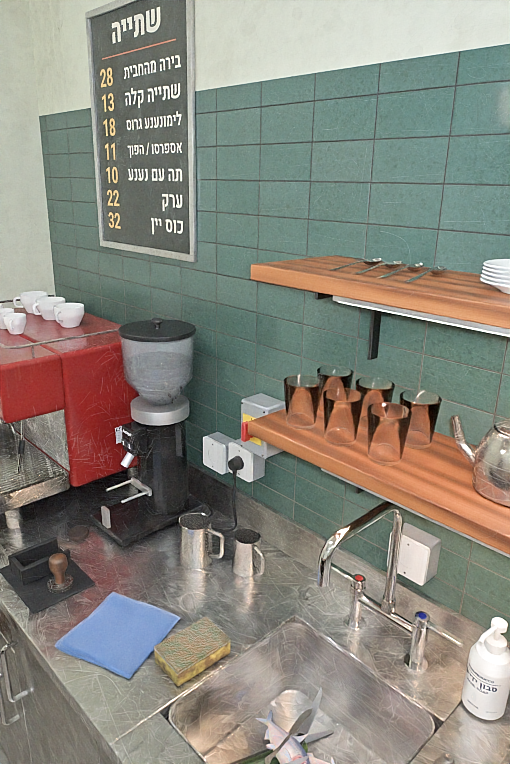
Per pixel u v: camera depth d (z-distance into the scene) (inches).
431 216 39.02
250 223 51.89
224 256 55.46
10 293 80.31
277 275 37.79
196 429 65.37
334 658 46.42
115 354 61.78
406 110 38.68
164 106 56.90
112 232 69.11
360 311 45.08
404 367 43.22
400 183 40.18
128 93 60.79
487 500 33.01
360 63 40.42
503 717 40.00
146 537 59.56
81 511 63.97
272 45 45.74
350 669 45.28
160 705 40.42
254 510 59.64
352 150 42.44
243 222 52.53
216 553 57.24
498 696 38.82
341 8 40.56
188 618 48.61
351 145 42.41
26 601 49.78
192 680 42.53
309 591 52.16
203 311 59.72
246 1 46.70
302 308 49.50
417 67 37.47
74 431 60.71
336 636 47.00
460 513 31.64
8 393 54.65
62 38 68.39
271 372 54.12
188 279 60.42
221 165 53.03
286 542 56.94
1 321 65.95
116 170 65.61
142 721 39.21
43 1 69.76
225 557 56.66
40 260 82.05
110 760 40.84
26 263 80.78
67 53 68.29
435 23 35.99
